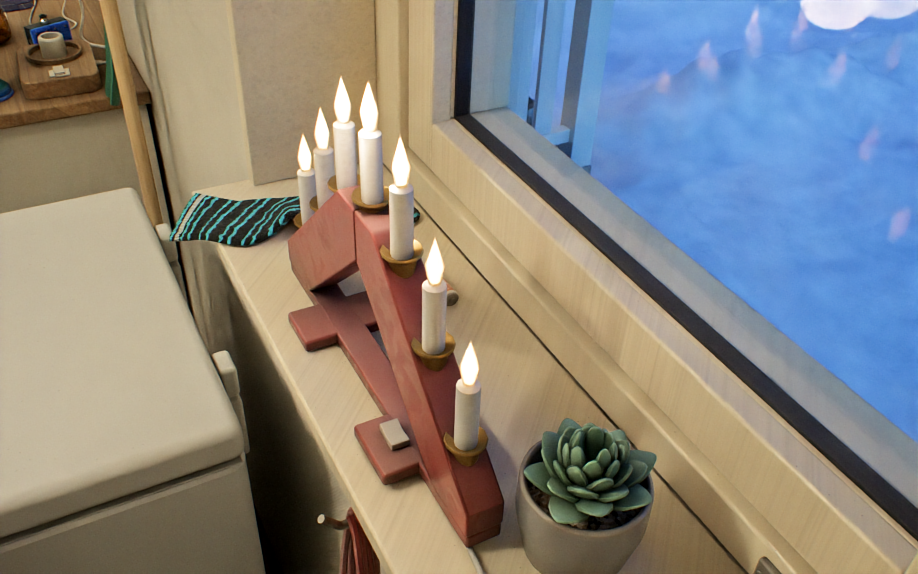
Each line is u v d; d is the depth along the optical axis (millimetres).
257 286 774
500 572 553
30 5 1783
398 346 569
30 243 1164
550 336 711
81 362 988
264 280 781
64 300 1073
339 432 641
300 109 880
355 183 616
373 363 680
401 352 567
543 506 531
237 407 1042
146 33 1369
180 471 914
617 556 516
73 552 908
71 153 1516
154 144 1658
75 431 907
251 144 876
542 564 537
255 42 817
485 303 767
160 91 1401
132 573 969
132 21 1475
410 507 590
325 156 645
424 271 564
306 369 692
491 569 554
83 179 1553
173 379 972
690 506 596
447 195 835
